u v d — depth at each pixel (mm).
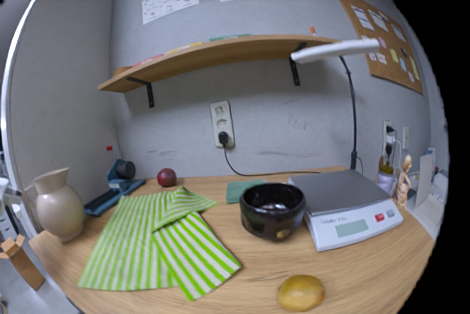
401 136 277
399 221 85
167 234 289
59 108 401
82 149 517
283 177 478
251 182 467
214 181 556
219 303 133
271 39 304
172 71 515
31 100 277
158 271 193
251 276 166
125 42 583
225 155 569
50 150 373
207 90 553
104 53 583
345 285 84
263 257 195
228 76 517
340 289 84
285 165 540
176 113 611
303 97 455
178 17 488
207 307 130
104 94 626
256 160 569
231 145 574
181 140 635
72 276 157
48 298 445
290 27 381
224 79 524
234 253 219
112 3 516
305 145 498
